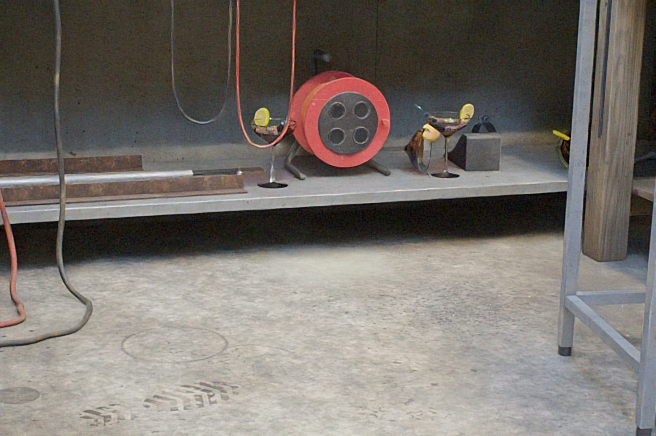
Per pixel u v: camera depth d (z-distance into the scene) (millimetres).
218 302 2916
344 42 3652
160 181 3148
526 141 3911
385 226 3616
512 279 3139
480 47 3788
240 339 2678
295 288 3031
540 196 3972
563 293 2587
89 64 3442
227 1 3518
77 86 3446
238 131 3617
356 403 2354
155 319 2792
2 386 2399
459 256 3330
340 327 2765
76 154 3489
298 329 2747
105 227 3543
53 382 2424
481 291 3038
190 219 3636
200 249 3345
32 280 3051
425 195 3289
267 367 2523
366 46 3675
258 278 3104
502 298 2988
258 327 2754
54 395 2362
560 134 3520
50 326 2733
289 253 3325
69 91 3442
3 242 3372
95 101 3471
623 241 3307
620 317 2870
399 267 3220
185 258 3260
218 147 3610
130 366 2513
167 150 3566
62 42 3406
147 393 2380
